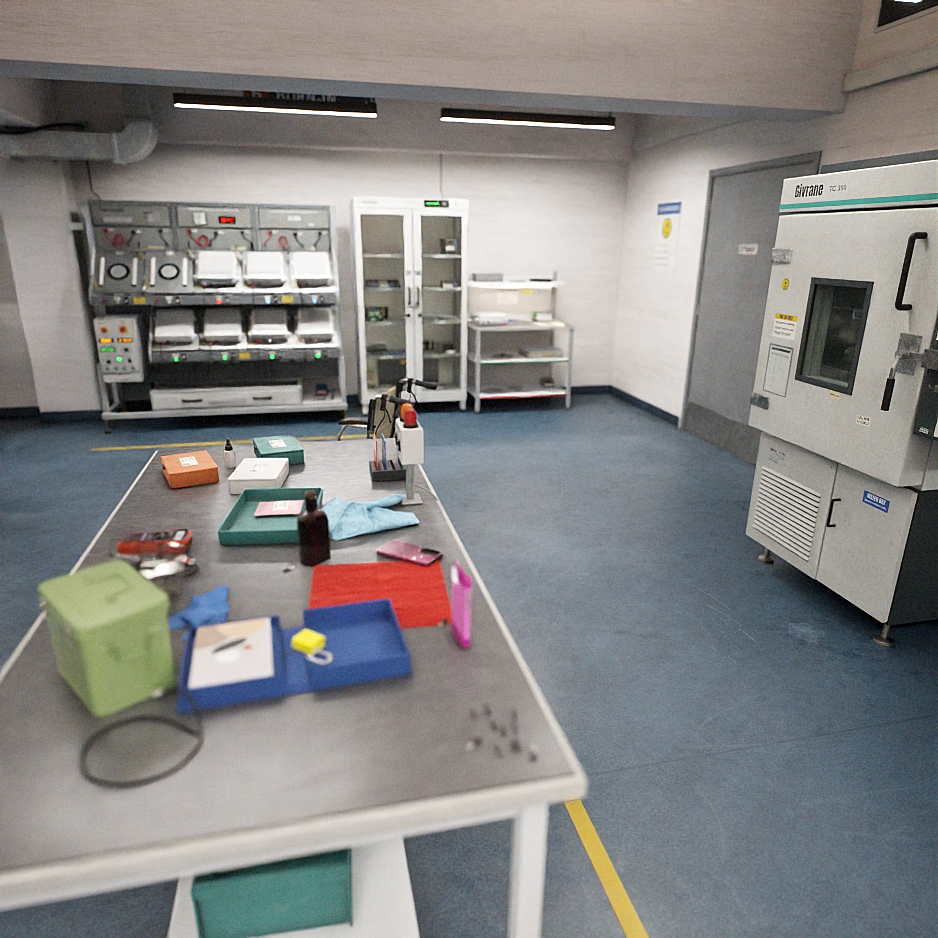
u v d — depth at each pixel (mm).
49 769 955
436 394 6452
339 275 6433
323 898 1374
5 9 2999
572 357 6543
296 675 1156
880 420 2555
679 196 5842
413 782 940
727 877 1765
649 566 3466
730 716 2369
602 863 1800
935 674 2615
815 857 1826
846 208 2651
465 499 4342
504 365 7088
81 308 5789
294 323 6033
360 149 6070
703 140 5445
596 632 2872
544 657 2694
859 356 2633
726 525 3985
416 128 6045
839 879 1763
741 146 4984
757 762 2160
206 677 1100
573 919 1651
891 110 3713
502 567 3438
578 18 3537
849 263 2652
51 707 1082
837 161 4107
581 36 3568
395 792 922
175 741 1011
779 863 1807
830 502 2948
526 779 947
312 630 1290
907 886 1746
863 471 2650
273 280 5753
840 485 2878
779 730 2303
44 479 4614
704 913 1670
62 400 6000
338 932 1394
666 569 3436
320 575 1516
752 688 2520
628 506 4256
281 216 5872
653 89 3737
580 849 1842
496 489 4524
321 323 5969
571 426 6104
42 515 4016
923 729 2316
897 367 2459
